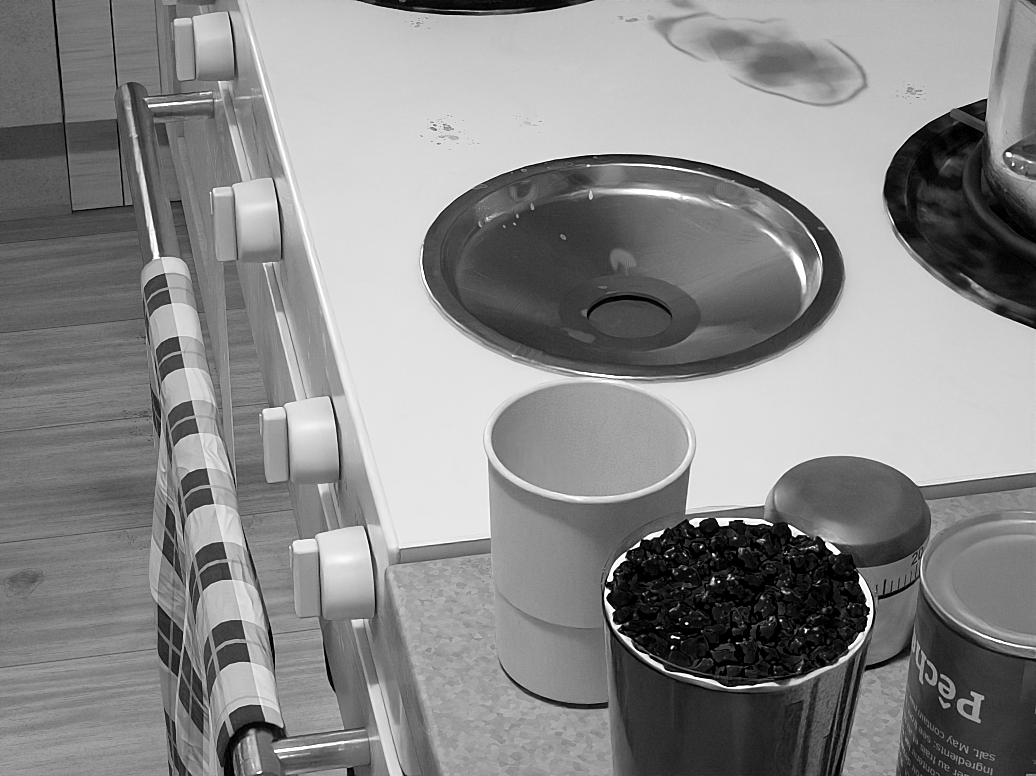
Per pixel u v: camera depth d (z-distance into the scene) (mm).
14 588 2479
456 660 1007
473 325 1184
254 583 1293
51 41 2839
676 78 1382
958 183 1323
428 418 1129
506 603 976
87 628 2434
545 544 942
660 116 1349
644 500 932
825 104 1362
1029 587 874
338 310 1197
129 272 2933
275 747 1195
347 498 1217
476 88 1370
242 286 1624
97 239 2989
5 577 2493
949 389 1152
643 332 1247
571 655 969
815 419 1133
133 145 1638
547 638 968
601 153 1317
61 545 2533
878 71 1392
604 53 1404
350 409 1136
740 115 1351
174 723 1500
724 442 1118
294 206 1274
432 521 1071
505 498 945
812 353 1174
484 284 1244
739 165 1309
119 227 3011
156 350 1456
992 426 1130
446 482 1093
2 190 3000
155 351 1458
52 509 2579
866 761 964
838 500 989
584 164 1302
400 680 1038
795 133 1336
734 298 1249
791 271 1251
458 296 1224
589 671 974
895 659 1011
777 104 1361
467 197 1275
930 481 1097
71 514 2573
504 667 998
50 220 3022
